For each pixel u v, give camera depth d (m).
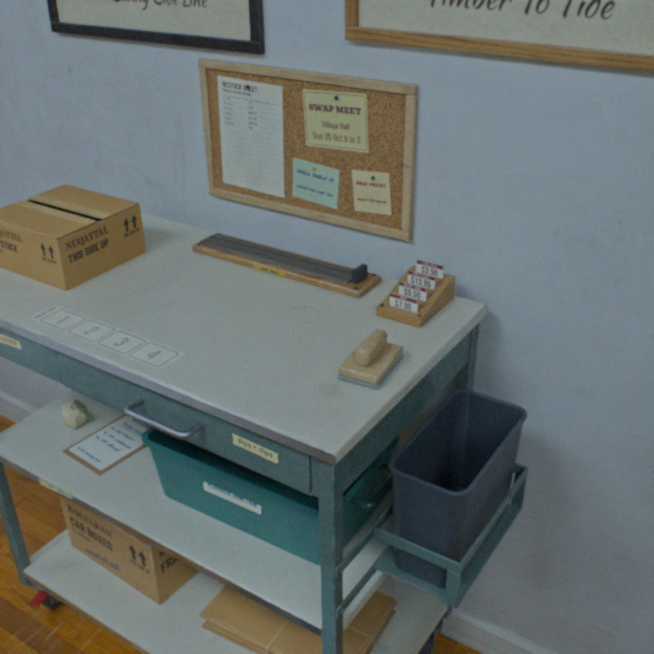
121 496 1.467
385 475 1.407
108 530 1.676
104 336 1.262
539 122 1.195
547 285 1.300
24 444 1.607
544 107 1.181
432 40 1.218
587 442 1.382
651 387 1.272
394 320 1.293
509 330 1.377
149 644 1.590
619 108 1.121
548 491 1.473
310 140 1.432
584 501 1.437
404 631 1.612
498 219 1.300
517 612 1.648
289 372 1.164
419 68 1.267
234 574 1.298
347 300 1.360
